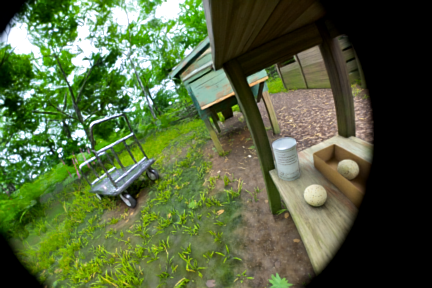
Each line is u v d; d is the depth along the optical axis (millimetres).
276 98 2131
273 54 285
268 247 328
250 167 853
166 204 960
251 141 1208
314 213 174
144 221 808
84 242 828
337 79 217
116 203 1400
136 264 504
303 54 1295
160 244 584
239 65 326
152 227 762
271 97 2424
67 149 4119
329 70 235
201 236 542
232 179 848
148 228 706
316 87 1336
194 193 930
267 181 406
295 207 219
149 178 1523
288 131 944
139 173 1240
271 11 118
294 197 244
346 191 140
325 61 235
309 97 1259
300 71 1535
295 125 952
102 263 558
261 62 307
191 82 873
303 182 259
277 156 312
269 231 383
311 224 161
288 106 1440
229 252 396
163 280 380
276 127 1018
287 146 287
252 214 509
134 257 555
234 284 269
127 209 1142
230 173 928
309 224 164
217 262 378
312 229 151
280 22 164
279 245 308
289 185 285
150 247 596
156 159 2569
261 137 370
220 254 407
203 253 446
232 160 1088
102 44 8160
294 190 260
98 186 1496
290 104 1457
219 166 1116
